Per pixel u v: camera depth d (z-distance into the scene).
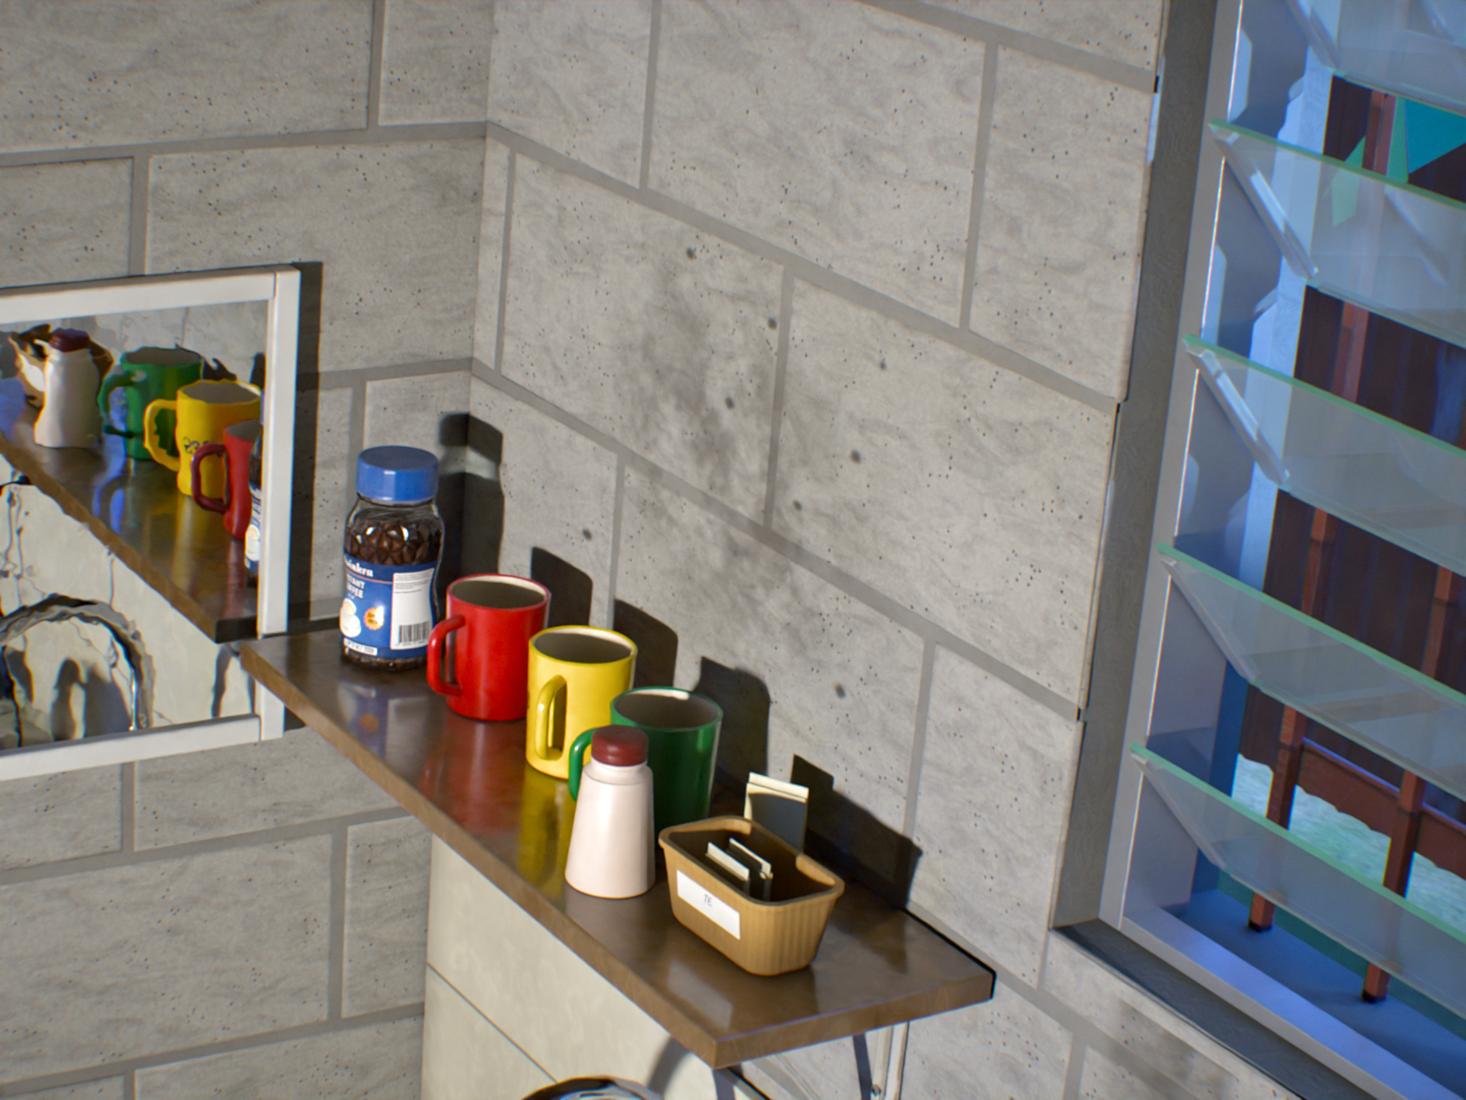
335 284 2.412
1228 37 1.747
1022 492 1.899
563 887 2.048
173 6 2.254
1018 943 1.955
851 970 1.965
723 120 2.140
